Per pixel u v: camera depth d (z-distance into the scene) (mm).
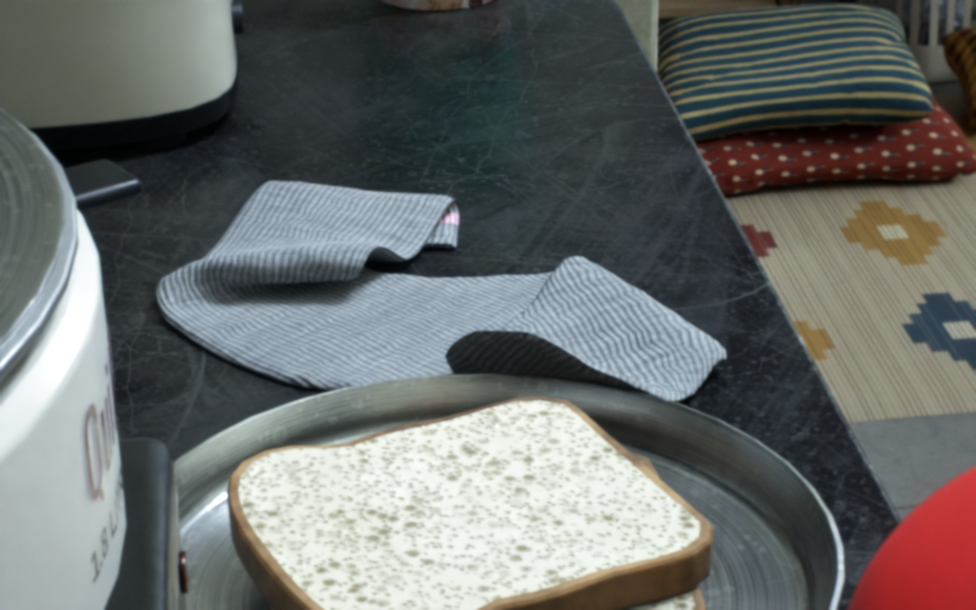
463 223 792
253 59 947
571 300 714
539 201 809
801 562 586
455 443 597
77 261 387
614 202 807
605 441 597
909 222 2772
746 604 572
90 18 821
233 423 664
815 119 2824
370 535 556
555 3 1008
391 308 725
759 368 691
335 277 728
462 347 655
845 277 2633
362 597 531
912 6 3162
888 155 2843
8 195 391
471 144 859
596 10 999
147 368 697
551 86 914
